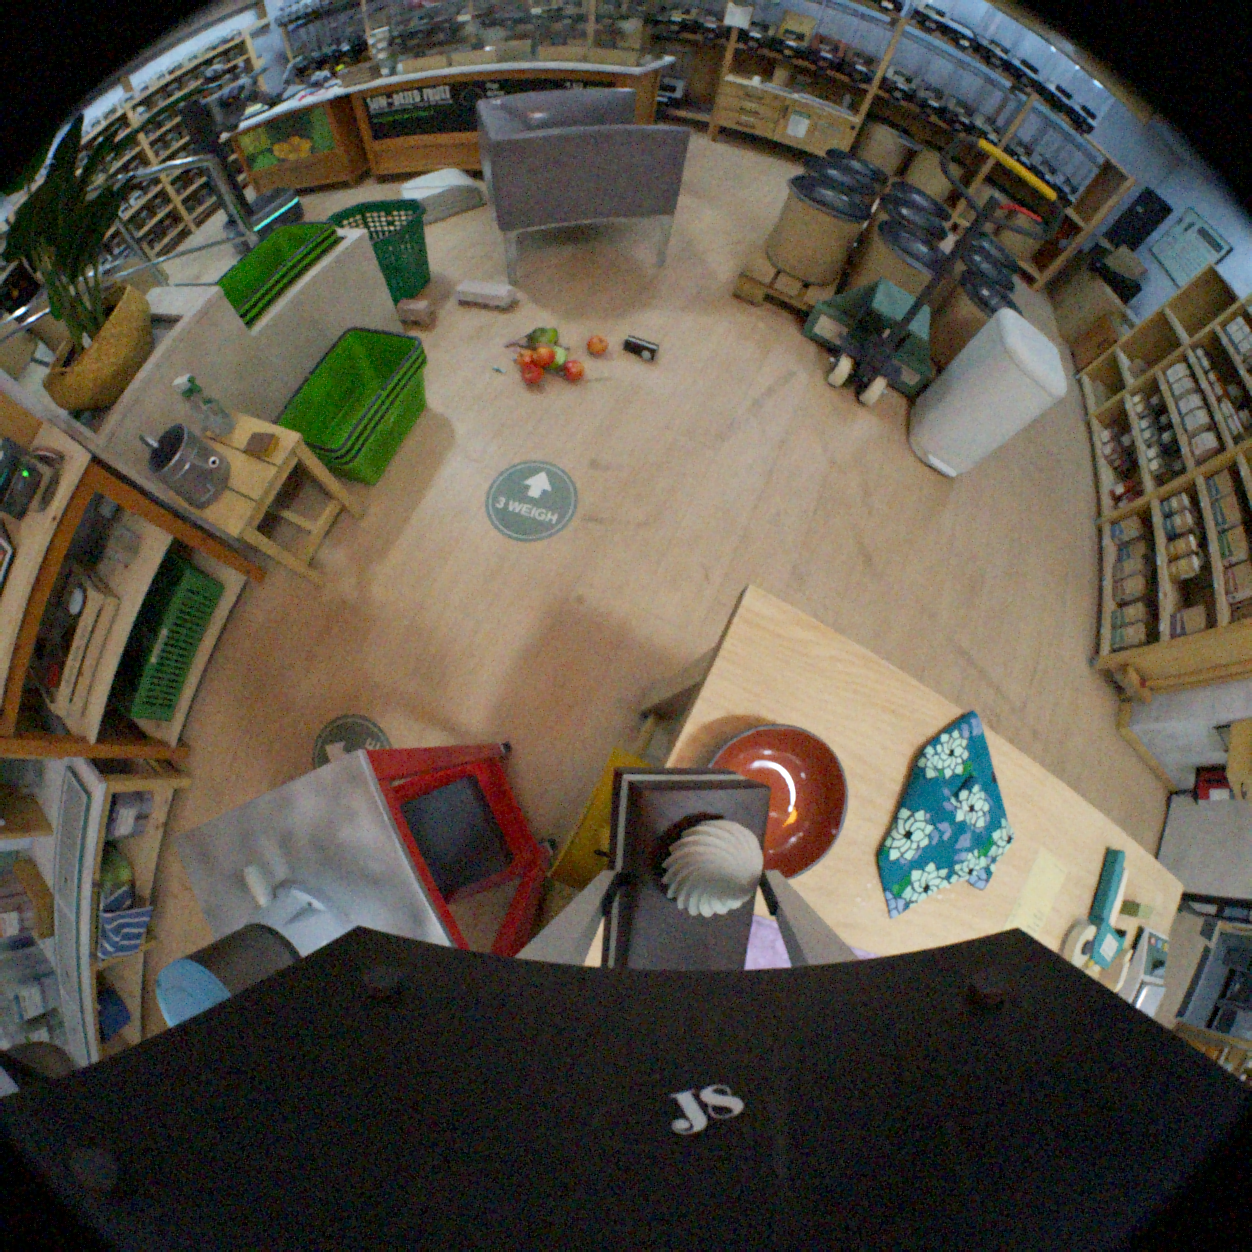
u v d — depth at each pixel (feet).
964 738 1.560
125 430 2.162
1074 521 5.349
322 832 1.343
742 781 0.596
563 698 4.399
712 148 6.353
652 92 4.101
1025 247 5.730
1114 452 5.084
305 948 1.066
